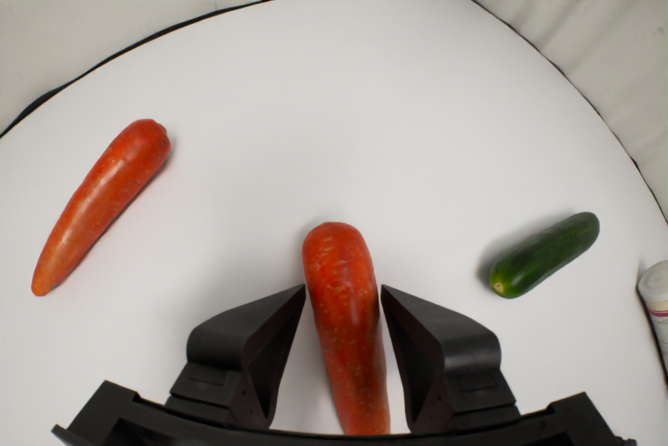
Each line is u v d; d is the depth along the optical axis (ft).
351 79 0.757
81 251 0.435
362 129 0.681
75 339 0.406
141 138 0.455
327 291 0.399
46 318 0.405
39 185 0.513
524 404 0.461
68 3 0.444
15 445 0.258
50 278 0.386
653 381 0.488
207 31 0.804
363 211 0.593
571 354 0.516
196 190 0.565
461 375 0.197
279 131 0.648
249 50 0.769
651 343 0.552
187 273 0.498
